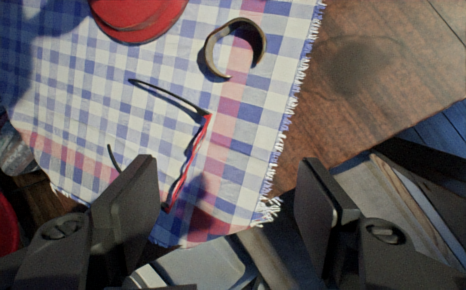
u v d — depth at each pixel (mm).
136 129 311
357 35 208
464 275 57
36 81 373
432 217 487
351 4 207
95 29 316
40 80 369
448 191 209
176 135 289
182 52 273
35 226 1709
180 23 269
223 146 268
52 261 52
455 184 209
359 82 212
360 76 211
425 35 191
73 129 355
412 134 819
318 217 81
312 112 230
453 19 184
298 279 567
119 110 318
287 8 226
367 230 66
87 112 340
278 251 577
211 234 287
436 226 487
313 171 93
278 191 251
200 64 266
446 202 232
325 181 83
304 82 229
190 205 293
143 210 90
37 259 52
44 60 360
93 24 316
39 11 352
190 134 282
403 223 479
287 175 246
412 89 199
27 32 367
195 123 277
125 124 317
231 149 264
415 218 480
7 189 1786
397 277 50
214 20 254
